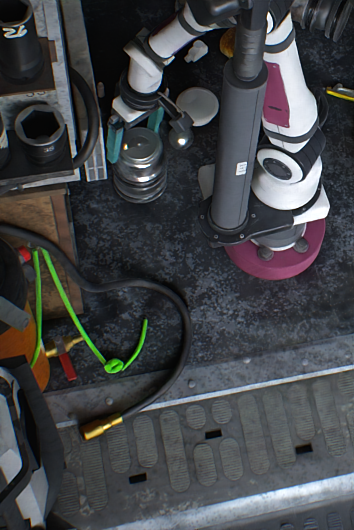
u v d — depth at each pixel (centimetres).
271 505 157.9
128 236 172.2
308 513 164.7
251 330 167.4
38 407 128.5
